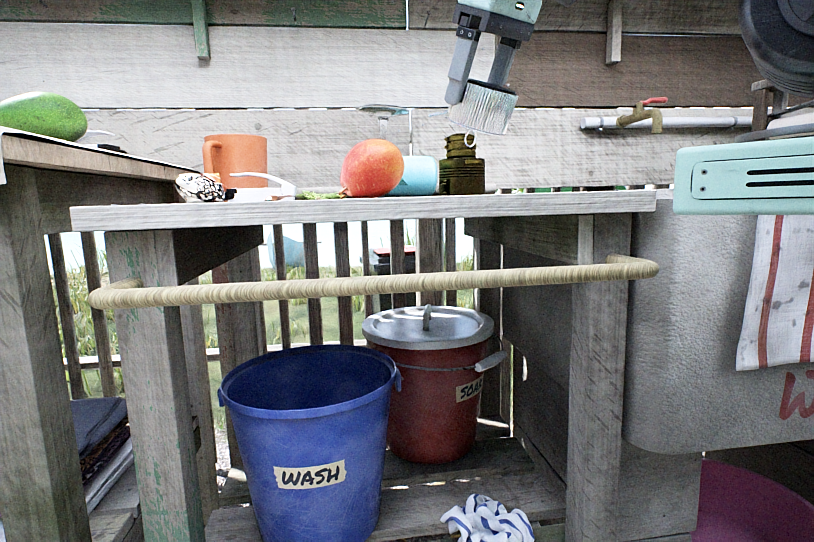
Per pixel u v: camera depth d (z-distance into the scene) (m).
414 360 0.848
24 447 0.493
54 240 1.124
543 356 0.886
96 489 0.714
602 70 1.109
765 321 0.571
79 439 0.687
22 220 0.479
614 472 0.617
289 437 0.607
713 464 1.040
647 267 0.480
